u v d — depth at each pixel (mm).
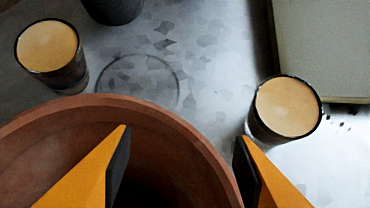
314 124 211
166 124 141
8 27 304
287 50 271
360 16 289
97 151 90
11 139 140
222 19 317
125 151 104
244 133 269
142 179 220
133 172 212
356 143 269
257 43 307
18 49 227
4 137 135
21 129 139
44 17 311
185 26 312
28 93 277
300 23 283
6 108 271
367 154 265
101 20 299
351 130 273
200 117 273
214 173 134
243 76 291
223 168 130
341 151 265
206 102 279
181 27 311
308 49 272
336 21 285
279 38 276
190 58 297
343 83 260
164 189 208
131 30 308
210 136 267
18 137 142
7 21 307
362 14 290
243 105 279
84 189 71
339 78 262
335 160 262
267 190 79
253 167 91
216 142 265
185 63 295
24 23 307
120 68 290
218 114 275
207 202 152
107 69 289
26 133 144
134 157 188
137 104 141
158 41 304
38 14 312
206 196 152
